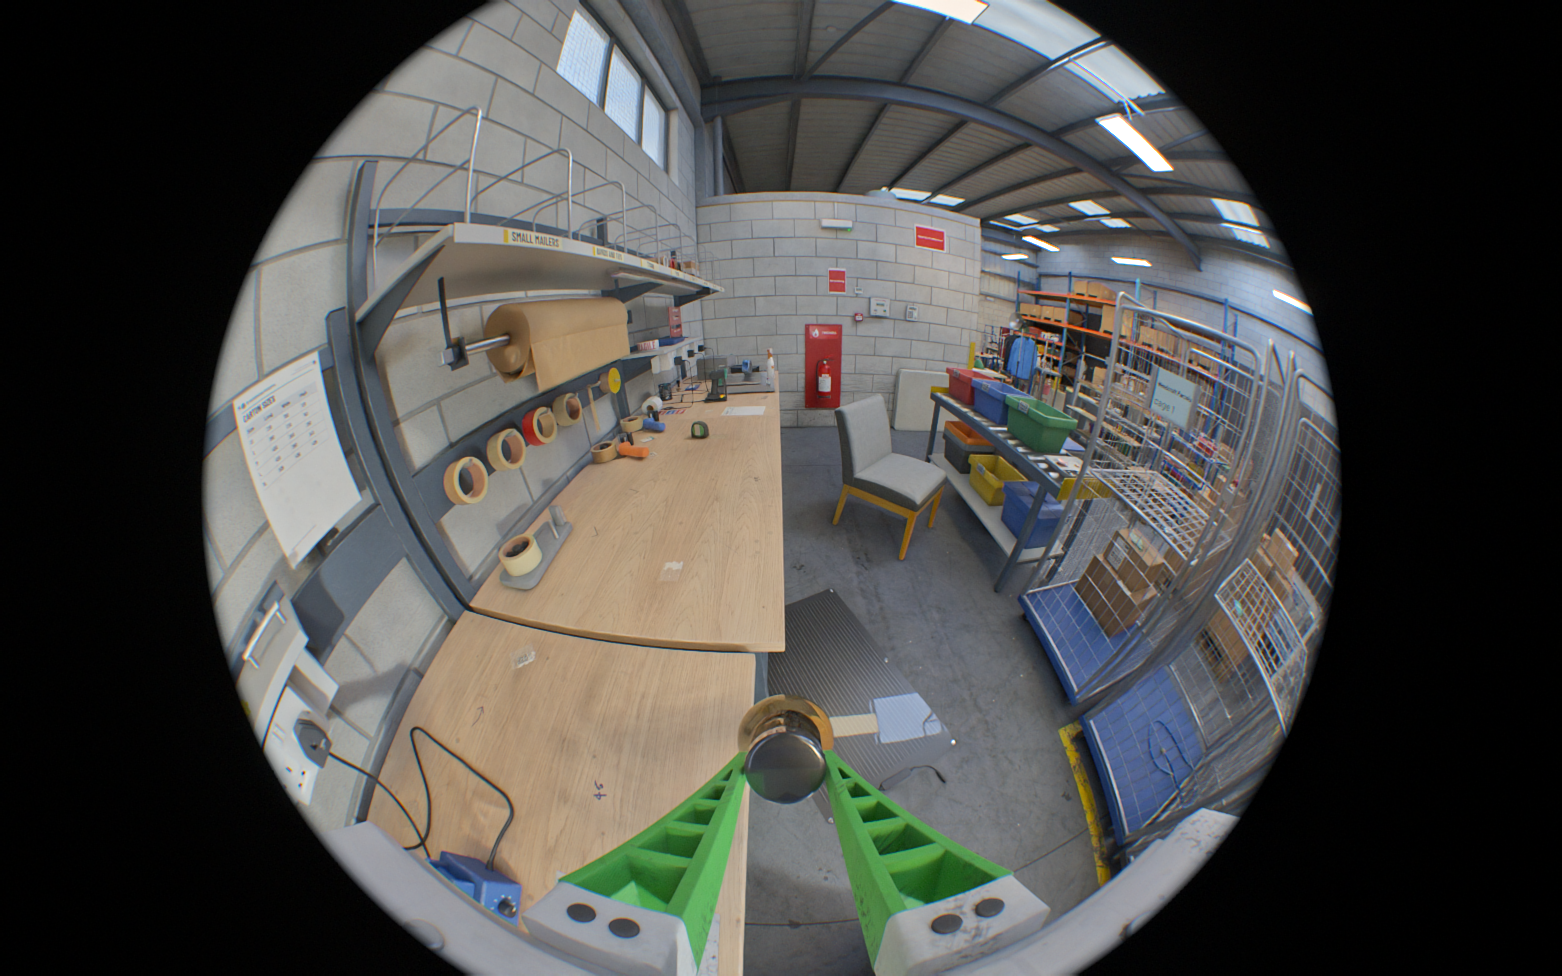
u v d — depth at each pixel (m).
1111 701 0.609
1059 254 6.477
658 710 0.409
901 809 0.050
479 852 0.123
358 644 0.225
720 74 1.627
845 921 0.388
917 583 1.752
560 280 0.703
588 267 0.649
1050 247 4.953
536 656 0.463
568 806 0.250
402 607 0.374
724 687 0.449
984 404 1.877
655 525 0.818
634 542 0.759
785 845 0.684
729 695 0.438
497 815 0.194
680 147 1.784
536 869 0.144
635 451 1.155
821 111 2.645
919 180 5.074
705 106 1.964
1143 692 0.650
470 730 0.299
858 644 1.442
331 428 0.185
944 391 2.438
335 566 0.191
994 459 2.089
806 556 2.009
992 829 0.574
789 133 3.185
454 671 0.386
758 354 3.506
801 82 1.739
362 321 0.197
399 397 0.378
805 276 3.023
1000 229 7.426
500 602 0.562
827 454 3.266
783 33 0.905
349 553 0.229
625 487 0.996
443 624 0.489
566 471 1.125
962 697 1.120
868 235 2.725
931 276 2.912
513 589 0.601
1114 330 0.655
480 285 0.436
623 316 0.875
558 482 1.068
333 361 0.160
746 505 0.887
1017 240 7.325
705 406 1.734
